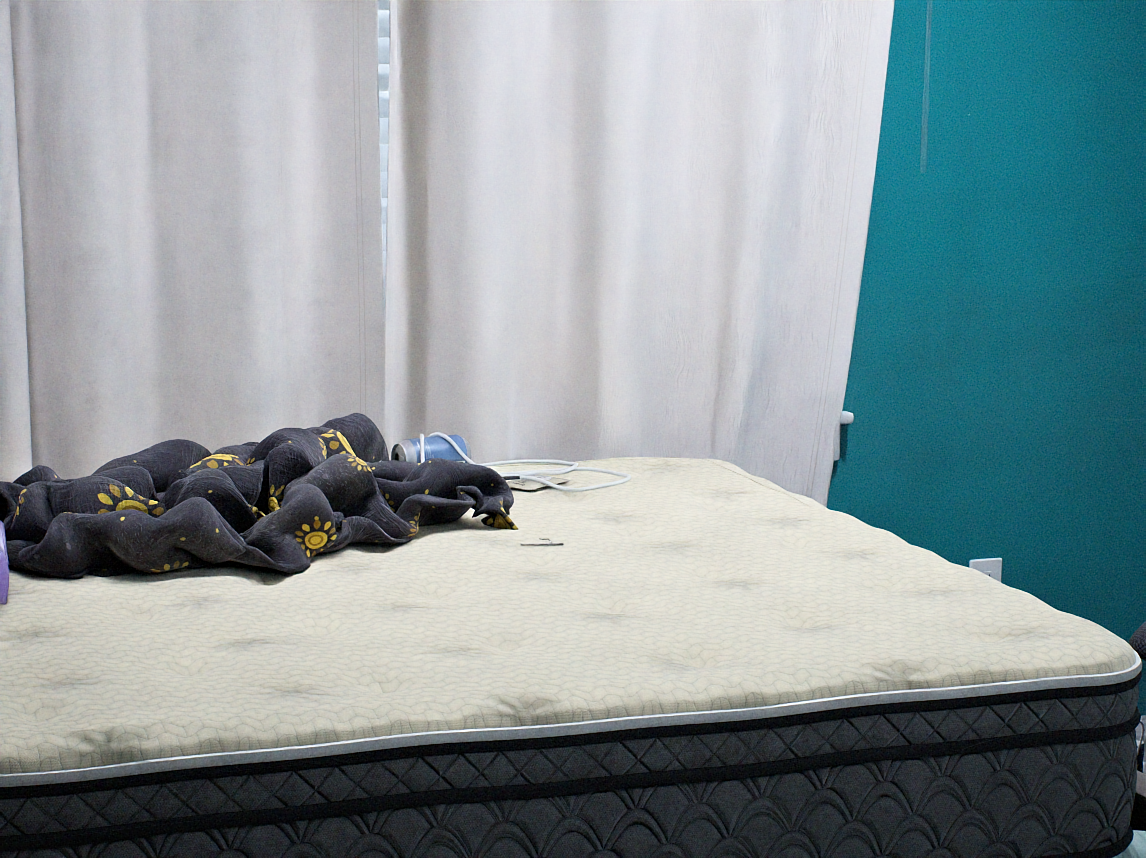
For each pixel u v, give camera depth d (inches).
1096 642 132.77
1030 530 204.31
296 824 116.93
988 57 196.22
